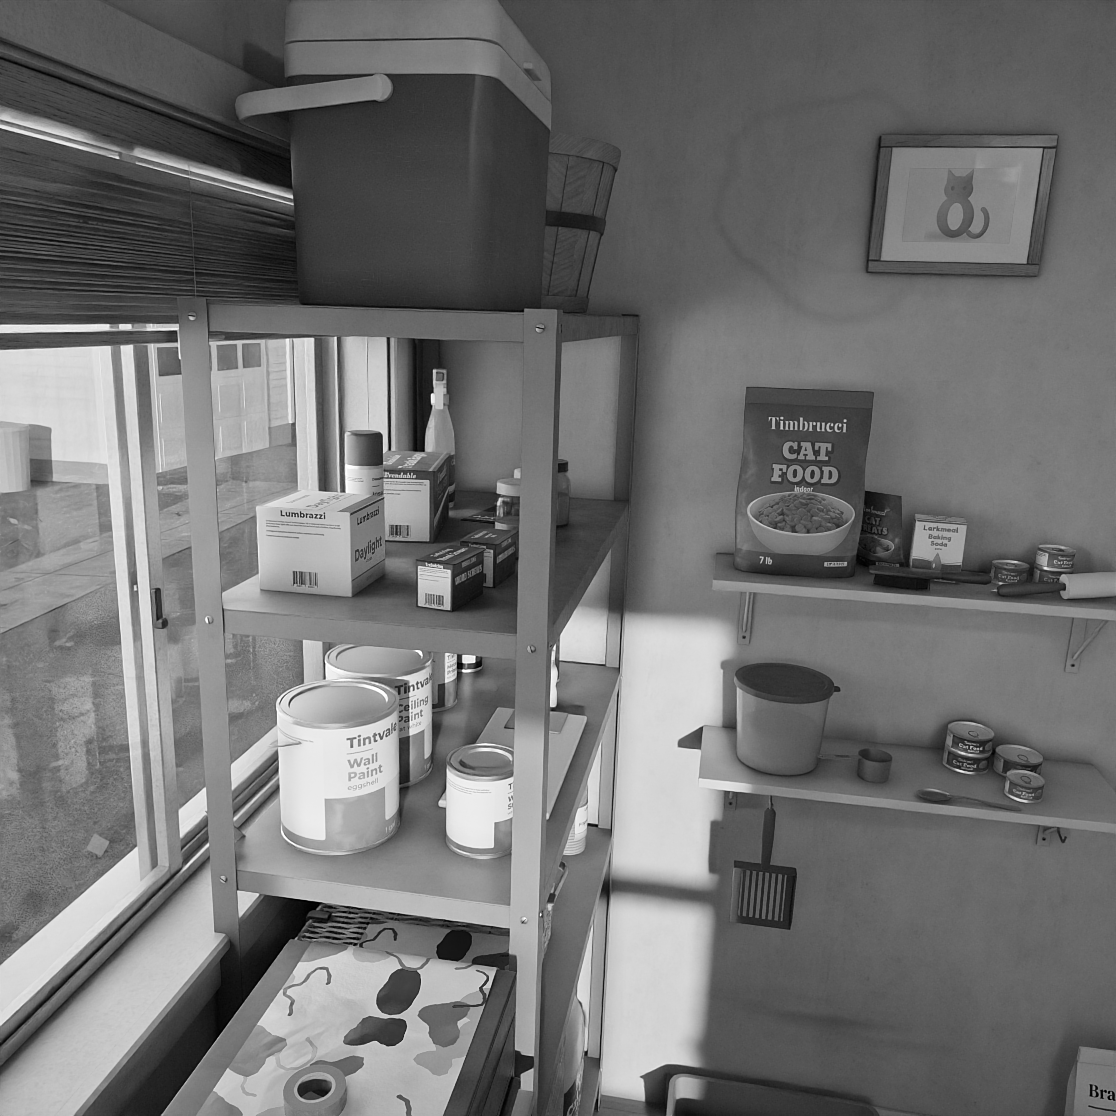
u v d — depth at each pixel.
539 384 1.086
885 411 1.913
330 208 1.156
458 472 2.096
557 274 1.613
